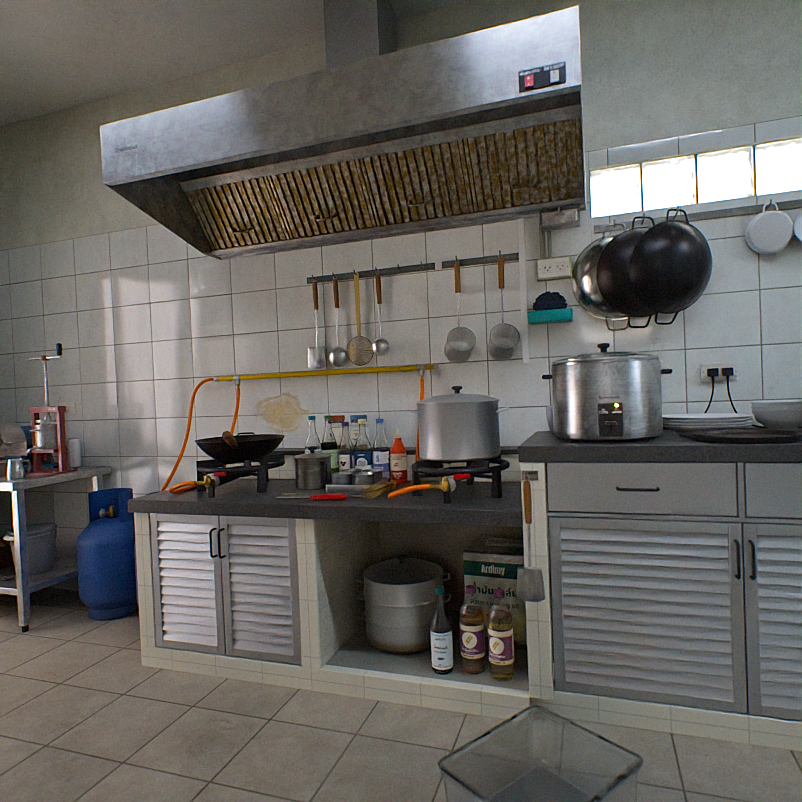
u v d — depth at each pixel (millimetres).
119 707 1920
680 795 1405
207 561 2122
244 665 2062
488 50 1641
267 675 2032
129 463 3009
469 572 2105
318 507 1922
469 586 1912
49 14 2332
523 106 2015
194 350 2851
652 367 1735
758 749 1566
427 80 1702
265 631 2036
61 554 3187
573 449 1694
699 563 1625
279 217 2512
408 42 2441
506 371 2348
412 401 2485
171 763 1611
